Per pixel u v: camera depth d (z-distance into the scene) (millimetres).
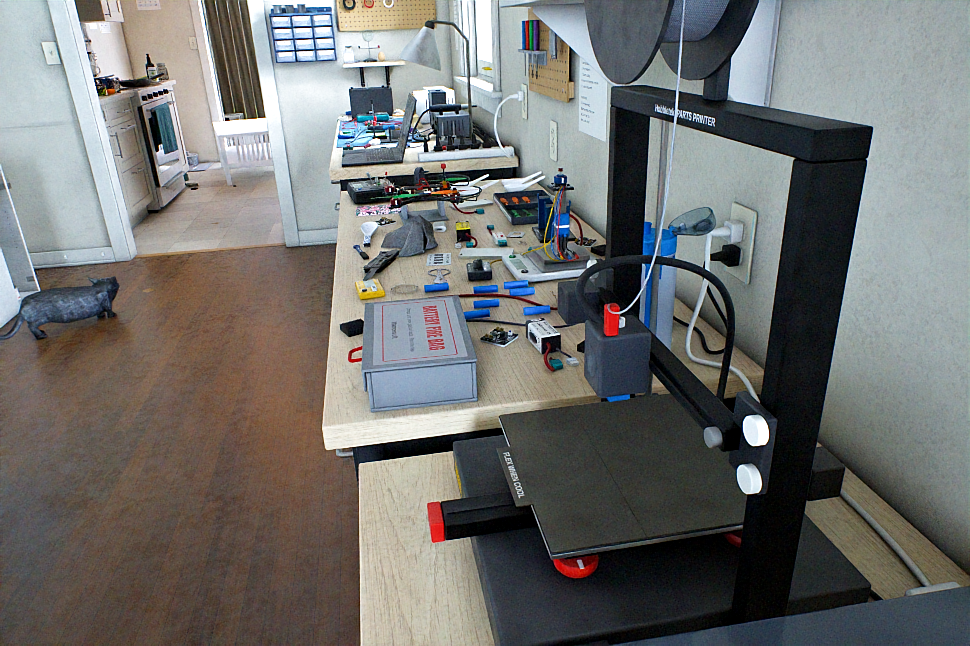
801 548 658
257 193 5882
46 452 2272
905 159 727
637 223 788
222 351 2951
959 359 685
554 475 689
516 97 2361
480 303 1276
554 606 604
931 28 677
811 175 423
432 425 945
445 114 2993
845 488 820
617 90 723
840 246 447
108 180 4023
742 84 949
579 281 673
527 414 799
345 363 1090
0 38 3675
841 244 446
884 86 745
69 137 3916
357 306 1314
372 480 870
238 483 2075
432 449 989
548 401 963
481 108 3268
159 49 6925
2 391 2686
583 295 666
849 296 837
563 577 635
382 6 3924
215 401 2548
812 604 609
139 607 1636
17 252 3630
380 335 1021
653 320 823
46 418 2479
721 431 521
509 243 1657
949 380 700
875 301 793
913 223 725
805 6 861
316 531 1862
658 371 624
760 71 946
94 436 2353
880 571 697
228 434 2333
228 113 9230
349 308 1306
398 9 3945
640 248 801
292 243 4356
